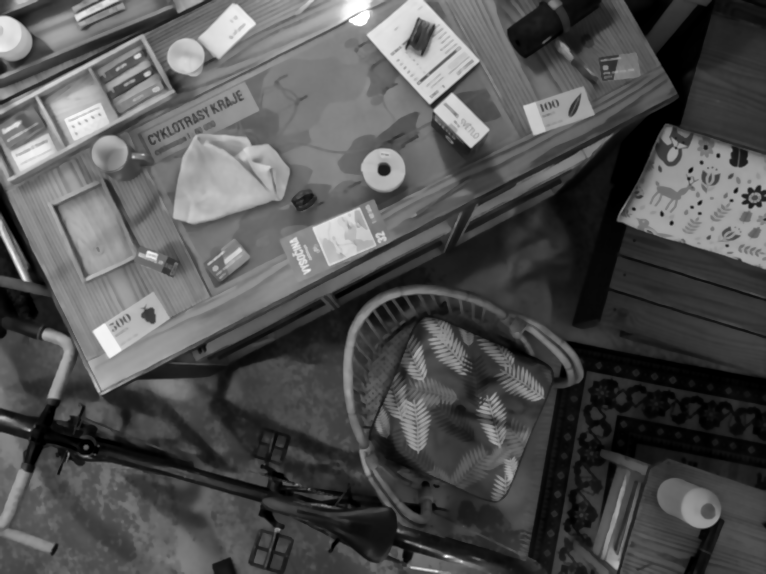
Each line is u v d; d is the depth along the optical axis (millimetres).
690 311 2286
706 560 1937
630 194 2241
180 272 1777
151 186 1796
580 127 1812
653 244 2305
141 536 2636
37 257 1780
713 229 2184
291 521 2642
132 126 1811
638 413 2676
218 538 2636
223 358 2617
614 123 1813
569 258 2734
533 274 2728
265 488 2353
